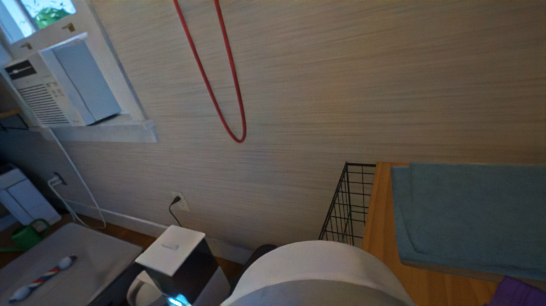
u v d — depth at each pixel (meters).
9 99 1.370
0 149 1.989
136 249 1.225
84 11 0.734
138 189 1.268
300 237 0.893
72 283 1.109
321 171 0.690
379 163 0.545
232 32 0.584
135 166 1.149
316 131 0.628
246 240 1.070
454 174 0.408
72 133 1.219
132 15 0.686
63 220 1.907
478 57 0.416
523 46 0.385
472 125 0.472
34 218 1.783
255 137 0.729
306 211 0.805
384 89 0.506
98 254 1.244
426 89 0.474
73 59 0.941
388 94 0.508
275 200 0.843
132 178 1.230
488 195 0.358
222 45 0.614
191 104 0.772
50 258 1.296
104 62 0.820
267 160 0.758
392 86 0.496
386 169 0.521
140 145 1.032
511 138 0.456
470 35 0.405
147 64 0.762
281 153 0.719
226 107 0.716
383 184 0.481
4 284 1.200
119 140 1.055
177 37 0.660
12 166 1.746
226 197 0.961
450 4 0.396
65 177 1.663
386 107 0.523
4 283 1.207
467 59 0.423
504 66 0.408
